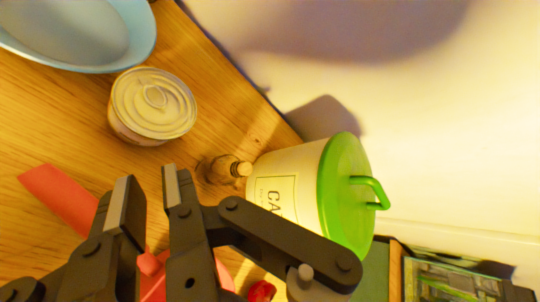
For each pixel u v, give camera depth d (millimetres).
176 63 258
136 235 80
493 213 483
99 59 195
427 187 483
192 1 278
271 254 69
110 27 205
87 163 183
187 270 53
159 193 224
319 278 60
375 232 995
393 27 224
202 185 262
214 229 75
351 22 234
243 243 85
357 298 882
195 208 77
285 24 262
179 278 51
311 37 265
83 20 190
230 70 324
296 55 296
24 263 150
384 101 313
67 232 168
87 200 148
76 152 179
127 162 206
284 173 253
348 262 58
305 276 56
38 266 155
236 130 317
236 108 323
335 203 203
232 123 313
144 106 176
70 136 177
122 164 202
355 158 258
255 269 308
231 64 327
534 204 403
